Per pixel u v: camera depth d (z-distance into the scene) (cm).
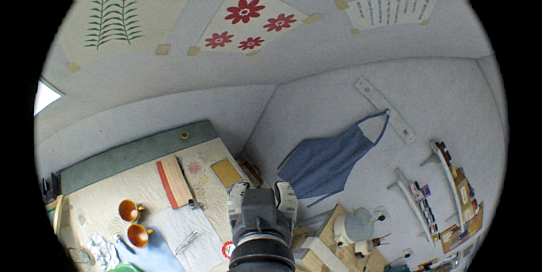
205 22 17.3
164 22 12.7
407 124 56.6
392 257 68.9
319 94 91.3
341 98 82.1
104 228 20.0
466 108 25.0
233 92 84.4
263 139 141.5
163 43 17.7
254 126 143.5
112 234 21.3
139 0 6.3
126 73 20.0
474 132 21.2
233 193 15.9
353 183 90.2
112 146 42.6
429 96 44.0
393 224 70.3
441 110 39.9
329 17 21.3
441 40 16.5
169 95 54.1
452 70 27.4
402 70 51.7
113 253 16.1
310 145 101.0
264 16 19.6
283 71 67.8
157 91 42.8
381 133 66.3
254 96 102.9
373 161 77.2
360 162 83.6
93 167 29.7
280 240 8.4
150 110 51.1
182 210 46.0
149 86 34.5
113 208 28.2
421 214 45.6
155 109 53.0
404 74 51.6
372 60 58.0
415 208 47.6
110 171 35.7
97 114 28.2
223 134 114.9
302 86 98.0
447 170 32.8
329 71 81.8
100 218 21.0
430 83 41.5
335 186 95.1
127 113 41.6
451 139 36.8
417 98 49.9
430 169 49.4
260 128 139.9
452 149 36.5
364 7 15.9
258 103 114.4
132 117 45.0
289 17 20.8
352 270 59.8
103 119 32.0
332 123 91.0
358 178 86.8
